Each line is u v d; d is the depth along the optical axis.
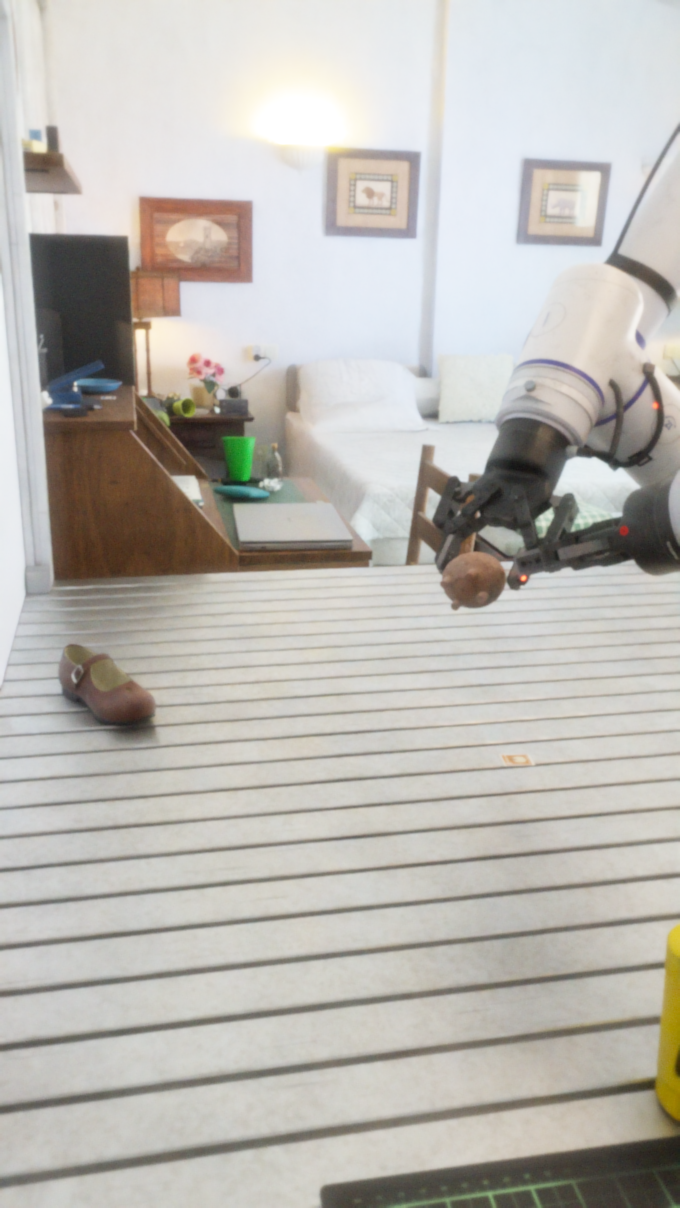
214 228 5.254
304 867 0.917
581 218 5.592
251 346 5.476
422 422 5.179
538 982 0.785
